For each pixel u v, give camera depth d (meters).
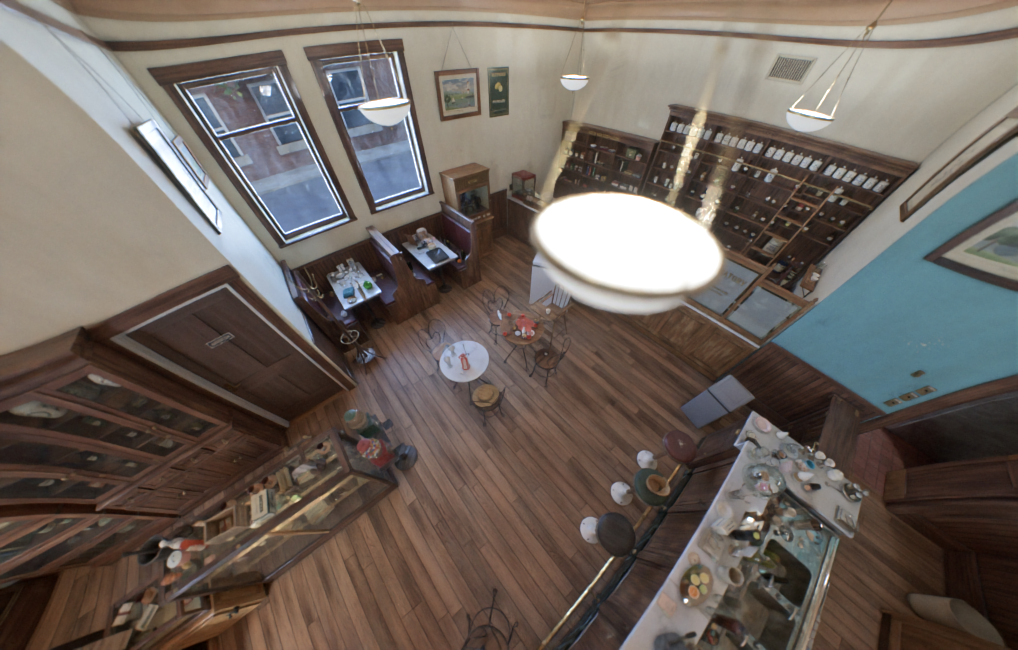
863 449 2.904
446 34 2.980
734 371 3.244
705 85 3.329
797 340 2.502
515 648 1.976
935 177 1.701
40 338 1.278
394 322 4.330
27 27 1.001
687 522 2.030
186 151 2.014
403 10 2.573
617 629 1.639
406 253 4.729
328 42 2.381
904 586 2.053
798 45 2.484
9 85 0.882
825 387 2.486
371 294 3.670
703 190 4.084
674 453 2.268
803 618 1.488
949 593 1.987
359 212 3.748
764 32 0.225
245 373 2.472
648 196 4.771
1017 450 2.205
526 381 3.611
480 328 4.231
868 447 2.915
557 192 6.170
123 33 1.593
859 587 2.081
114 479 1.807
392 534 2.496
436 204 4.501
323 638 1.968
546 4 3.356
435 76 3.193
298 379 2.961
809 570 1.658
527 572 2.315
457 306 4.559
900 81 2.127
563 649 1.884
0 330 1.174
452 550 2.422
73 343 1.281
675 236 0.632
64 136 0.995
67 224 1.133
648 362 3.797
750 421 2.282
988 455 2.360
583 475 2.851
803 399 2.723
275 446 2.848
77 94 1.008
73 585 2.039
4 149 0.937
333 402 3.408
